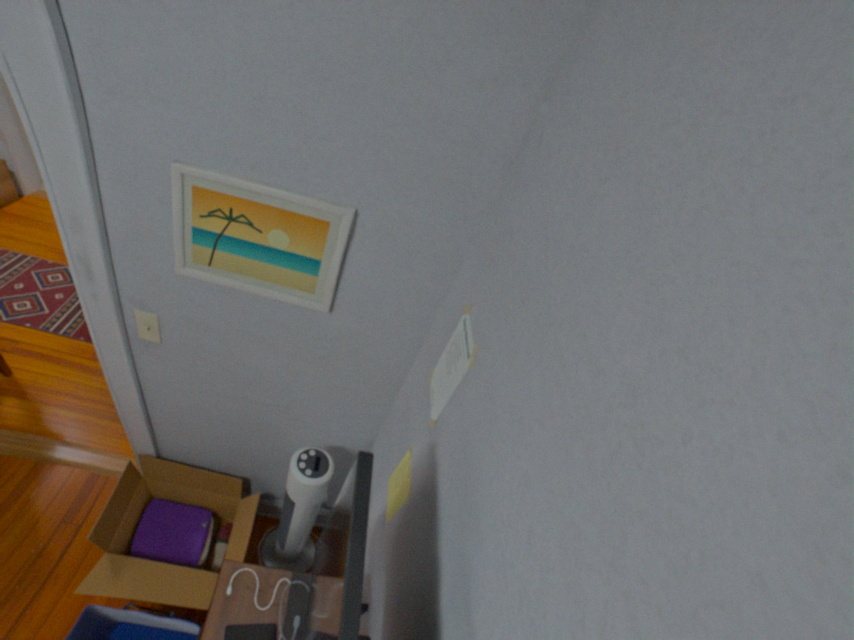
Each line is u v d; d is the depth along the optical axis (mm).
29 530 1433
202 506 1684
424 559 658
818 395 178
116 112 651
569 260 469
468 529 535
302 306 960
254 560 1689
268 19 569
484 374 631
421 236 855
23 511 1467
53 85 602
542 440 428
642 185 362
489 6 563
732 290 244
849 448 161
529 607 356
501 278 663
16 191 2645
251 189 754
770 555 179
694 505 230
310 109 673
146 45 582
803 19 229
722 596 195
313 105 668
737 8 281
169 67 607
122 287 931
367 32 589
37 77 593
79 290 907
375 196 792
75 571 1398
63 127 648
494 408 565
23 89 605
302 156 732
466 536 535
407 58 619
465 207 810
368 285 941
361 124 695
